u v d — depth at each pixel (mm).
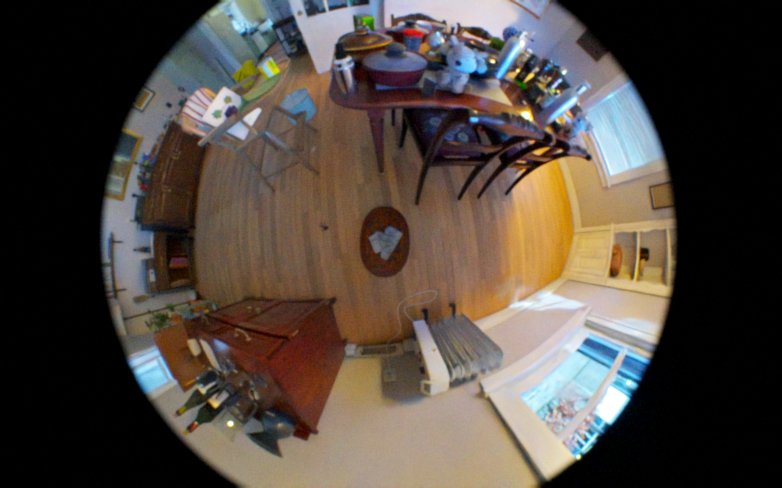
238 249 1047
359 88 303
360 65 310
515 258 1041
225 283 1033
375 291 1036
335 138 1078
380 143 642
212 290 1027
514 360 480
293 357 386
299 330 491
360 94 302
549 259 1038
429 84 264
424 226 1051
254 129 458
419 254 1045
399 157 1069
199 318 343
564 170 1021
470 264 1041
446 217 1053
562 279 959
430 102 301
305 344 492
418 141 630
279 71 306
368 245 1039
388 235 980
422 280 1038
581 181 797
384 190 1060
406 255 995
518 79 297
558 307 655
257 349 297
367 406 437
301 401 292
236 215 1059
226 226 1056
